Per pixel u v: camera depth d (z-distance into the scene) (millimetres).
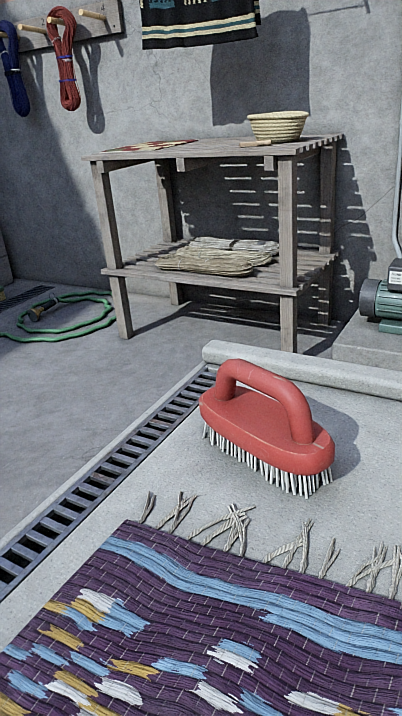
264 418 479
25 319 2383
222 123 1959
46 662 322
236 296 2276
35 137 2460
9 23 2120
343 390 600
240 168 2003
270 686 298
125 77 2079
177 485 476
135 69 2041
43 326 2286
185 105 2002
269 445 443
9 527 1185
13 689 307
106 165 1753
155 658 320
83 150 2349
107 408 1622
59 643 334
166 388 1704
